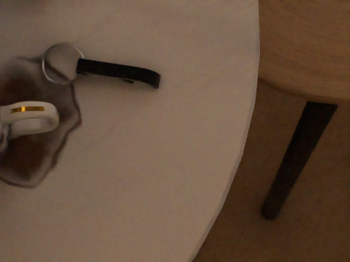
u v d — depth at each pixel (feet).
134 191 2.288
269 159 4.687
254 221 4.625
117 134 2.319
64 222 2.278
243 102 2.324
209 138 2.308
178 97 2.333
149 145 2.310
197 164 2.296
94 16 2.385
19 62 2.367
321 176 4.659
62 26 2.382
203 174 2.290
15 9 2.396
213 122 2.316
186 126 2.317
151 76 2.307
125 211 2.278
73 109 2.336
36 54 2.369
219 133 2.310
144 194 2.285
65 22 2.384
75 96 2.343
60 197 2.291
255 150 4.699
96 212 2.280
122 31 2.374
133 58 2.358
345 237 4.593
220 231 4.621
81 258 2.259
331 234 4.598
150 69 2.350
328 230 4.603
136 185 2.291
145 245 2.259
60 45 2.358
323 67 3.216
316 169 4.668
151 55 2.358
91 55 2.364
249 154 4.696
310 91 3.214
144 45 2.364
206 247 4.607
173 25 2.372
